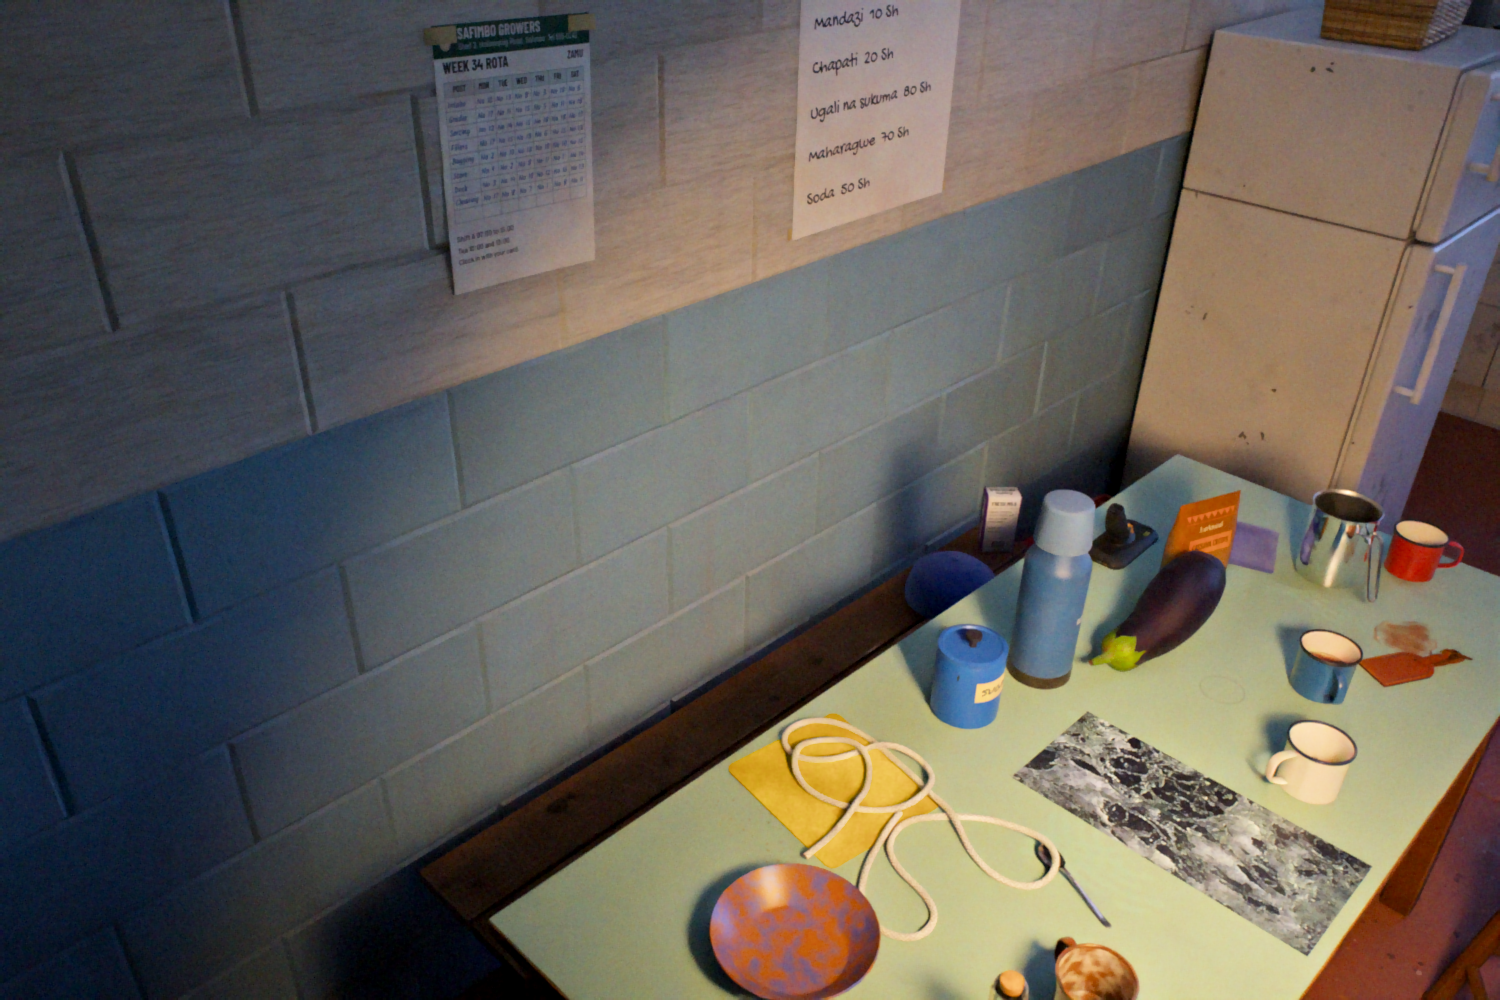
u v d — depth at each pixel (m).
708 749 2.149
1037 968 1.412
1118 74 2.626
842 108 2.027
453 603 1.834
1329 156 2.717
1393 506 3.321
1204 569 1.916
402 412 1.633
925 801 1.634
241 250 1.388
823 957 1.415
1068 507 1.708
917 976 1.399
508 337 1.714
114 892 1.601
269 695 1.656
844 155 2.077
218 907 1.736
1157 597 1.894
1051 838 1.585
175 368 1.388
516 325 1.715
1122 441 3.411
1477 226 2.811
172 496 1.445
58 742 1.462
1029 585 1.774
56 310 1.272
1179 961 1.424
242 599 1.568
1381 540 1.998
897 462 2.593
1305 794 1.642
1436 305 2.820
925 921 1.467
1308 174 2.763
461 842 2.060
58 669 1.427
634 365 1.914
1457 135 2.524
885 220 2.233
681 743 2.161
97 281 1.294
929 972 1.404
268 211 1.393
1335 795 1.645
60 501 1.352
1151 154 2.876
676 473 2.087
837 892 1.469
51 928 1.554
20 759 1.437
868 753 1.692
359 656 1.746
